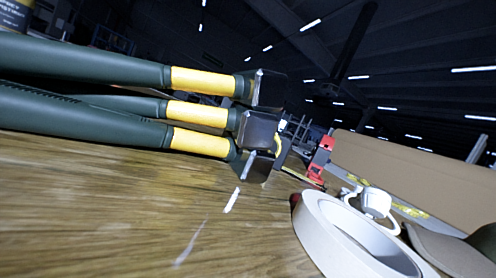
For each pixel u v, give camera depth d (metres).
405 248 0.132
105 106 0.131
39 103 0.097
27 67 0.101
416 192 0.782
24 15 0.467
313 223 0.113
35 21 1.725
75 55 0.109
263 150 0.170
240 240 0.095
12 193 0.066
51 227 0.061
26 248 0.052
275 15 8.507
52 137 0.110
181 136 0.155
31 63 0.101
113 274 0.056
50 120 0.100
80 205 0.074
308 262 0.102
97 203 0.078
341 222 0.169
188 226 0.088
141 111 0.149
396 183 0.858
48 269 0.050
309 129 15.646
